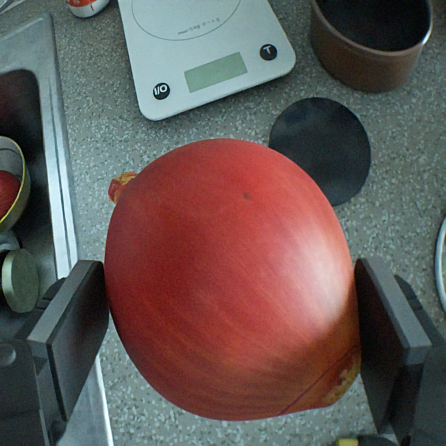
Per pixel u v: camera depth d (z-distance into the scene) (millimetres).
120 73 414
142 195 96
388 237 238
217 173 86
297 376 68
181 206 84
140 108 357
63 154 387
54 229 353
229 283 72
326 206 84
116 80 411
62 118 411
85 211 352
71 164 382
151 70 373
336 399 68
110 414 261
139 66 381
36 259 532
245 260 73
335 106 298
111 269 97
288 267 71
